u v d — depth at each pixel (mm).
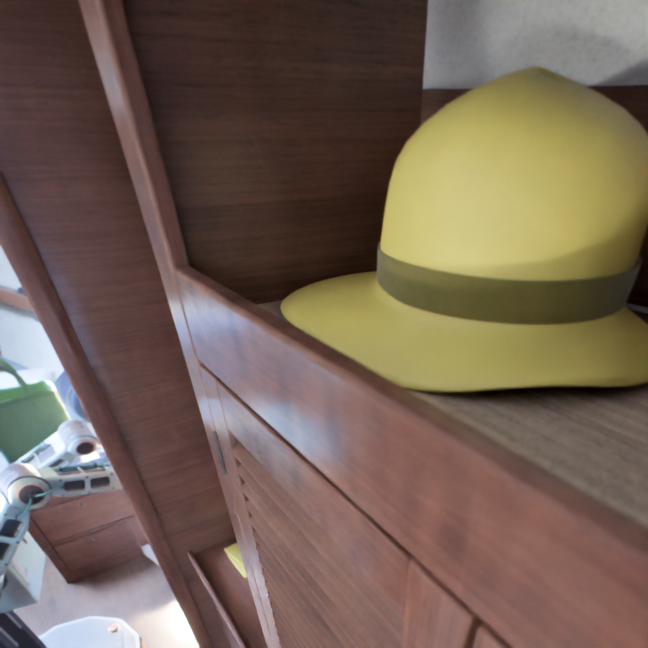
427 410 169
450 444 156
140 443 1063
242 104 330
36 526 2221
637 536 117
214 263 377
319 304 335
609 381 253
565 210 228
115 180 780
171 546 1287
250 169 354
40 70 672
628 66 329
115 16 263
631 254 258
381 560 240
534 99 224
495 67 389
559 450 226
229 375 333
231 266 385
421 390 272
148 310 914
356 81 361
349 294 336
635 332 286
